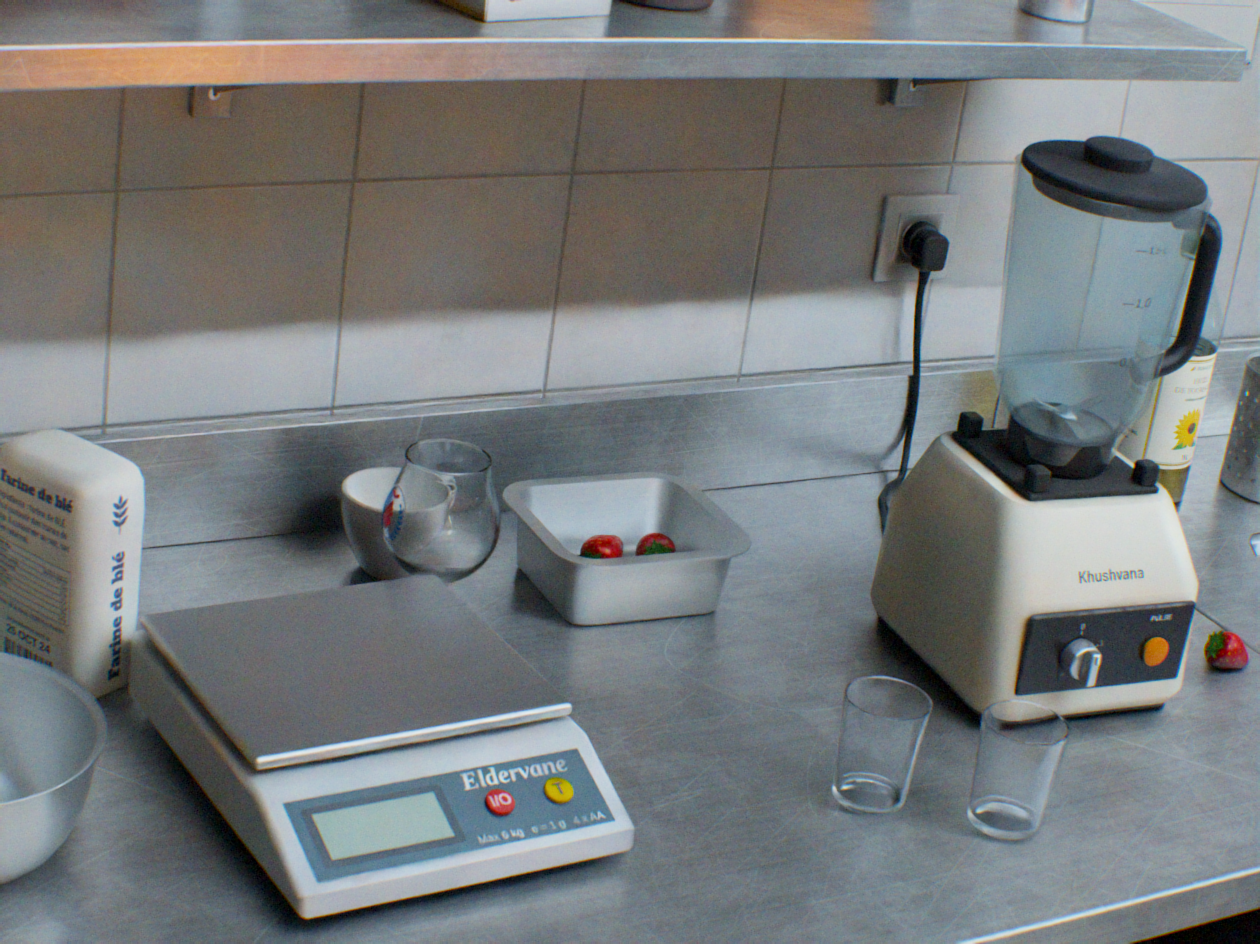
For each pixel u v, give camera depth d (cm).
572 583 190.9
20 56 144.5
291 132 188.9
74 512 164.9
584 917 154.8
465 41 159.2
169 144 184.2
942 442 192.8
